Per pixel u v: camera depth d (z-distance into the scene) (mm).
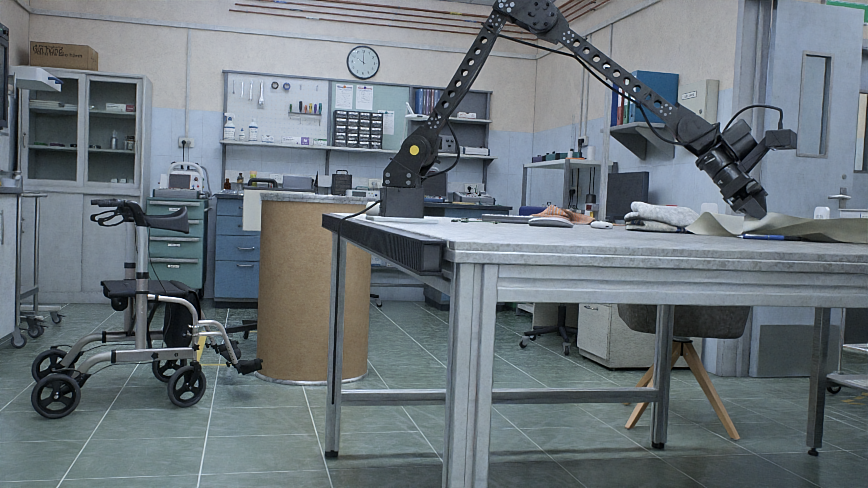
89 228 6110
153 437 2823
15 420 2957
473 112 7195
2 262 3978
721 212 4399
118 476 2421
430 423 3159
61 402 3007
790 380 4320
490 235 1131
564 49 6688
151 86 6489
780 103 4271
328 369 2670
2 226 3829
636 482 2569
